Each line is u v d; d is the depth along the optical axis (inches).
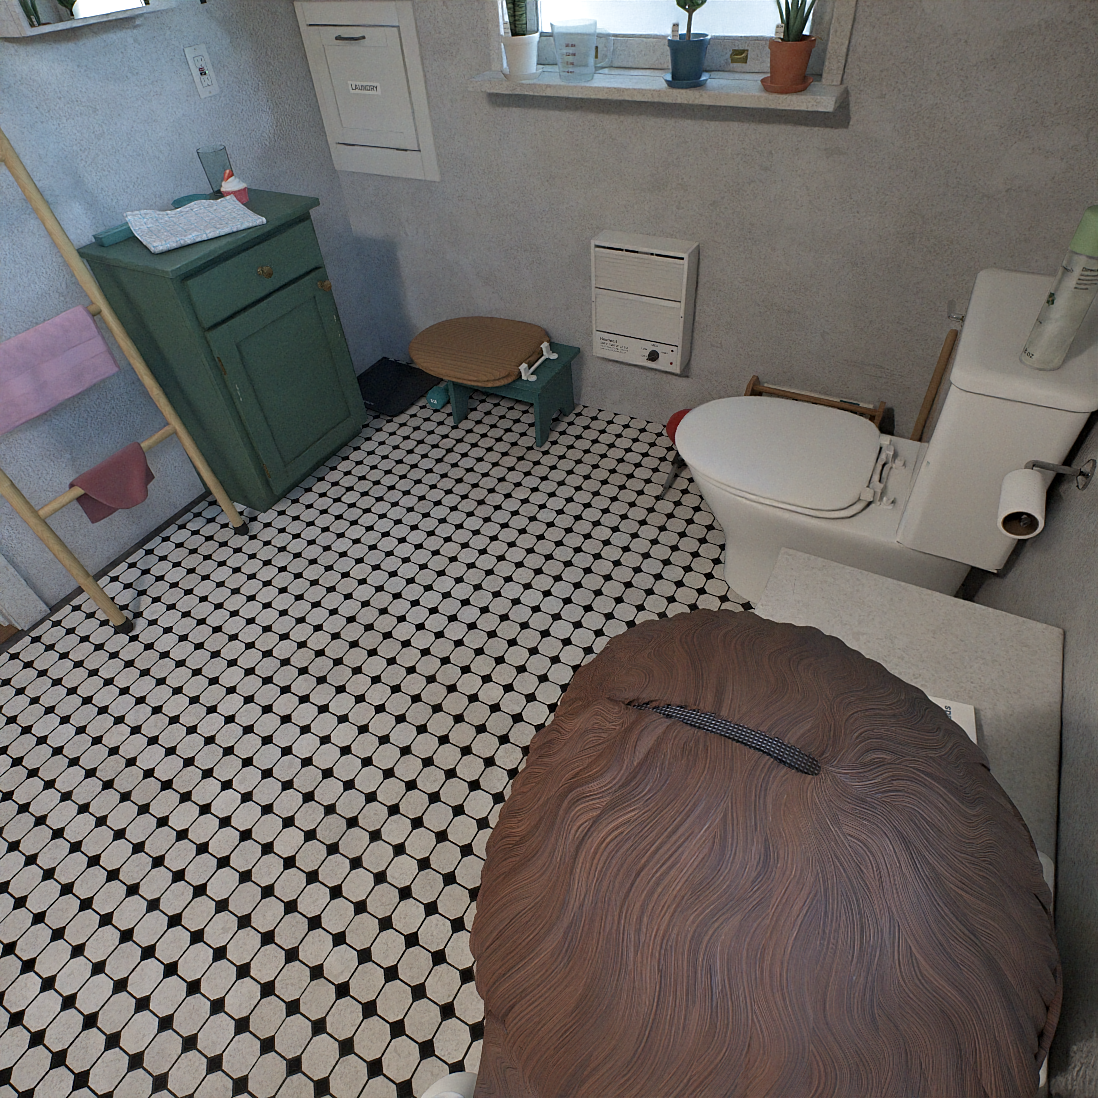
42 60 61.12
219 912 52.05
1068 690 33.24
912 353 72.29
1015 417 42.94
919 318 69.84
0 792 60.27
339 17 78.54
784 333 77.49
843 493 56.06
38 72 61.12
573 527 79.99
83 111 64.99
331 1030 46.24
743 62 65.64
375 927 50.64
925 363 72.29
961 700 33.64
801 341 77.14
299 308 77.70
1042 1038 8.53
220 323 69.83
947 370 55.05
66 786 60.29
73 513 75.12
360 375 107.71
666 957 7.79
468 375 84.63
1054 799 29.94
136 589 77.09
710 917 7.73
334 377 85.54
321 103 86.77
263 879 53.59
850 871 7.81
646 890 8.04
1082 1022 22.62
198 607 74.56
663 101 64.19
